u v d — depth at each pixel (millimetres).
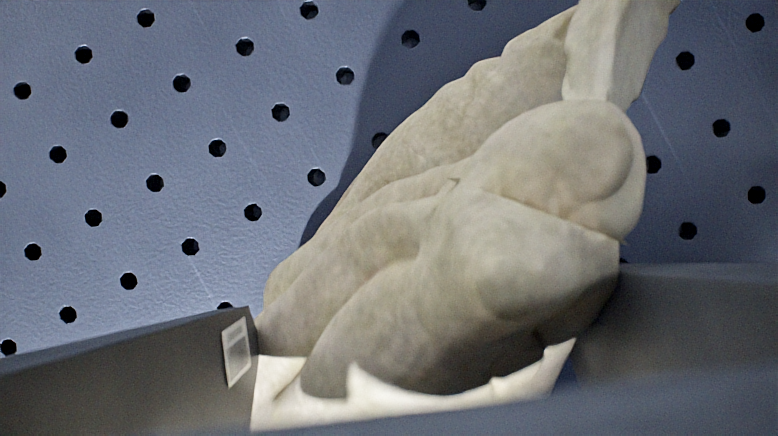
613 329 83
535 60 159
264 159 219
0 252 226
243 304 222
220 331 98
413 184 104
